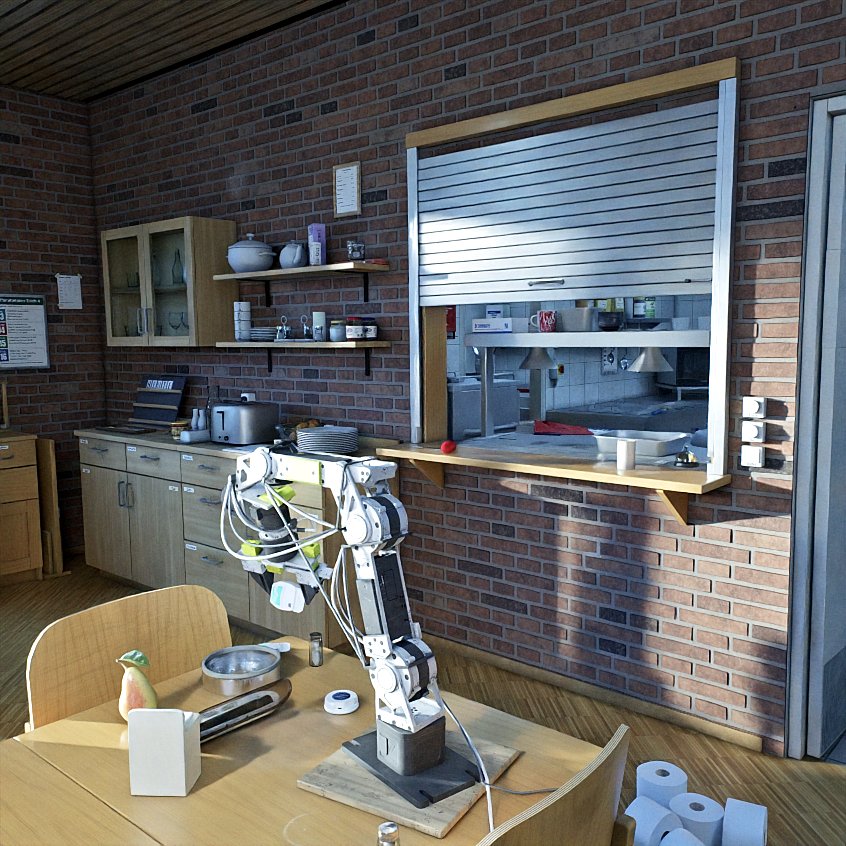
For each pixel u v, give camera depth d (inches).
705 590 111.51
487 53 126.99
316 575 55.97
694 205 106.52
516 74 123.77
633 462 111.80
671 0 107.57
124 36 161.52
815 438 103.00
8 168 193.26
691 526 111.98
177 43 165.53
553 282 119.59
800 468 102.93
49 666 59.24
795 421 101.88
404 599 50.04
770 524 105.00
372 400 150.12
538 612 129.97
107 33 159.94
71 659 60.86
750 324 104.38
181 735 46.83
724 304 104.72
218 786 48.32
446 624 143.29
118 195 201.15
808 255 100.12
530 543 129.94
